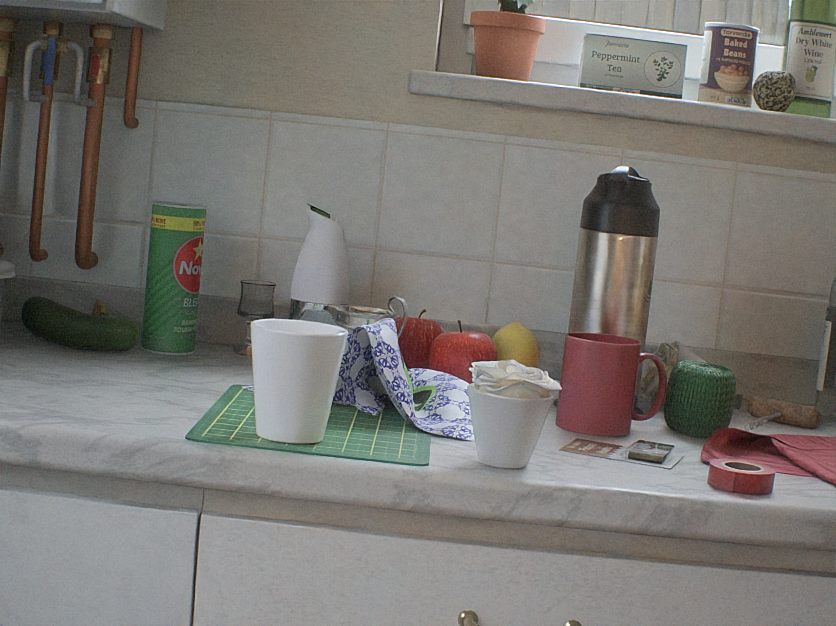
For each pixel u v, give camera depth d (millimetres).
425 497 1267
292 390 1290
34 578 1309
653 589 1300
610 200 1602
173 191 1850
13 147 1846
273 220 1852
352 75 1836
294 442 1304
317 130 1837
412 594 1304
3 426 1269
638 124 1837
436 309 1863
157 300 1728
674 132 1838
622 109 1811
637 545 1314
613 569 1298
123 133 1842
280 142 1840
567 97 1810
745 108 1810
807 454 1456
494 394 1291
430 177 1842
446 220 1849
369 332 1447
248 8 1828
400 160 1840
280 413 1297
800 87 1867
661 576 1298
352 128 1836
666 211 1842
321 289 1739
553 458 1373
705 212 1841
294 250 1856
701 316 1858
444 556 1299
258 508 1316
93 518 1301
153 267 1729
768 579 1297
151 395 1470
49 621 1314
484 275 1856
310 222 1752
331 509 1315
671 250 1848
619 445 1463
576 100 1810
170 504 1317
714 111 1809
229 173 1846
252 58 1835
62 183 1851
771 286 1851
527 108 1837
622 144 1841
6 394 1390
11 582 1310
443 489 1266
